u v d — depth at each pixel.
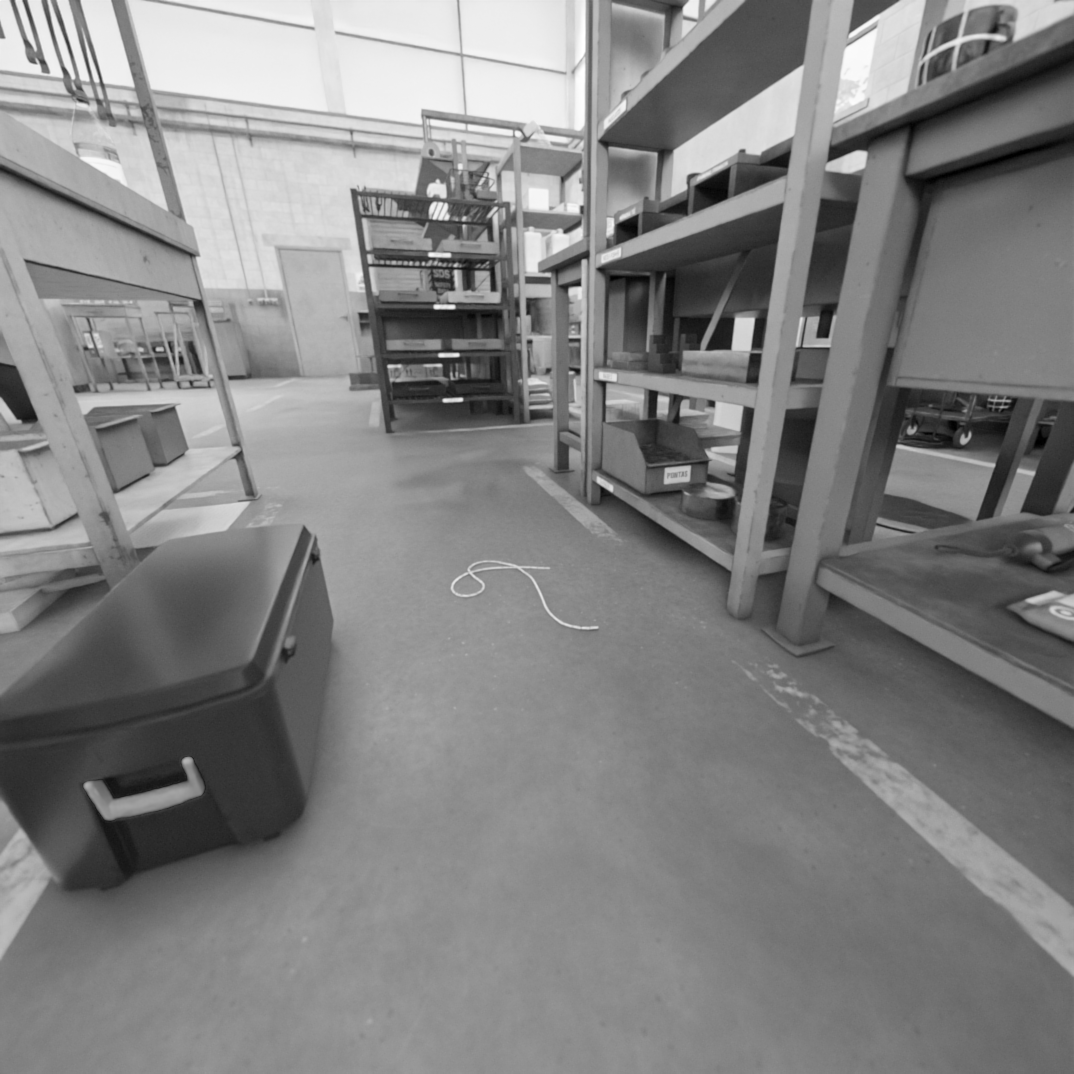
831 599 1.123
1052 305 0.560
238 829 0.553
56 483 1.029
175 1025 0.431
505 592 1.168
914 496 1.844
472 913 0.513
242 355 7.955
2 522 0.964
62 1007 0.443
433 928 0.500
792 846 0.578
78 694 0.471
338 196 7.911
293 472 2.267
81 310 5.795
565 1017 0.434
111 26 6.538
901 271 0.705
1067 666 0.585
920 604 0.724
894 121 0.621
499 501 1.830
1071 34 0.456
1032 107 0.518
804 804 0.630
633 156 1.480
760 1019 0.431
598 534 1.511
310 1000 0.446
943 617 0.690
